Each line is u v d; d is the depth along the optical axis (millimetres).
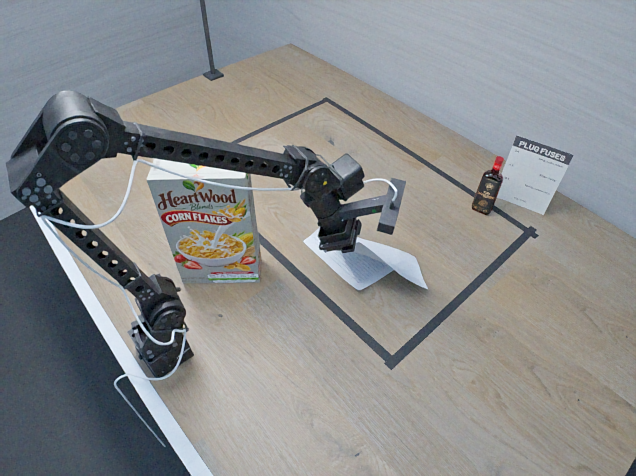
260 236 1143
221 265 994
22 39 1907
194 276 1020
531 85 1272
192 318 977
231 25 2270
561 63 1172
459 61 1412
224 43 2411
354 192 869
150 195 1240
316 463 781
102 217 1179
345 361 917
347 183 838
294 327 968
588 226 1195
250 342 941
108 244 646
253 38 2187
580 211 1234
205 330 958
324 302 1013
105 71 2285
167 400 851
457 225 1184
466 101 1473
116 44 2242
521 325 980
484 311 1004
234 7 2167
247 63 1775
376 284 1050
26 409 1639
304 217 1192
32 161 513
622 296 1037
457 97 1491
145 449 1565
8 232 2261
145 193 1245
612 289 1051
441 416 842
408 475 769
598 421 833
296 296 1022
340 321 981
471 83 1422
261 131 1453
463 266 1091
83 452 1545
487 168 1351
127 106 1553
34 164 480
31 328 1881
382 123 1499
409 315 994
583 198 1330
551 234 1171
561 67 1178
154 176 807
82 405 1663
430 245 1135
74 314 1938
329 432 819
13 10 1810
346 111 1543
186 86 1647
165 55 2477
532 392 875
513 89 1322
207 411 839
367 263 1090
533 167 1144
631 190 1202
